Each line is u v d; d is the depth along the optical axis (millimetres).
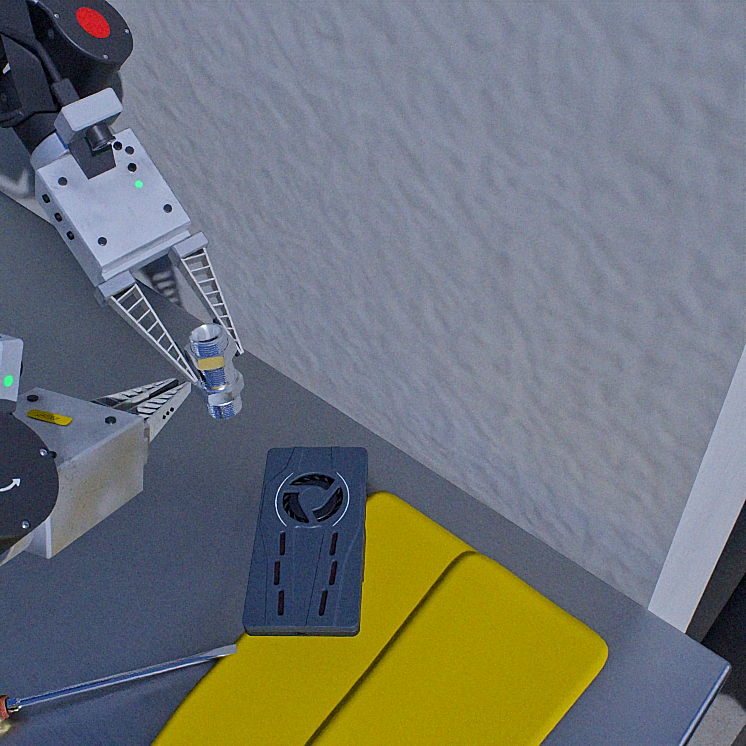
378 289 641
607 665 565
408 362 673
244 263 759
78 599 619
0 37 563
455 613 591
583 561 672
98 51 556
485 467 688
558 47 415
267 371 765
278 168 636
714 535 788
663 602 716
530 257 513
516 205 495
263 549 607
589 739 534
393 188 561
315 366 784
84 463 436
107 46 564
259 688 564
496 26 432
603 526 625
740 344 446
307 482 648
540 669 563
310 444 706
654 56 384
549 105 439
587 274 490
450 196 529
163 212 607
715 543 833
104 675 578
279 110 594
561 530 667
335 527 615
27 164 968
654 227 439
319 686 563
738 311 435
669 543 585
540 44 421
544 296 524
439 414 687
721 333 450
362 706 550
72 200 585
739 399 517
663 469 544
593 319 508
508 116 461
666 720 539
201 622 601
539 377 574
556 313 526
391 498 662
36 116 588
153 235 601
